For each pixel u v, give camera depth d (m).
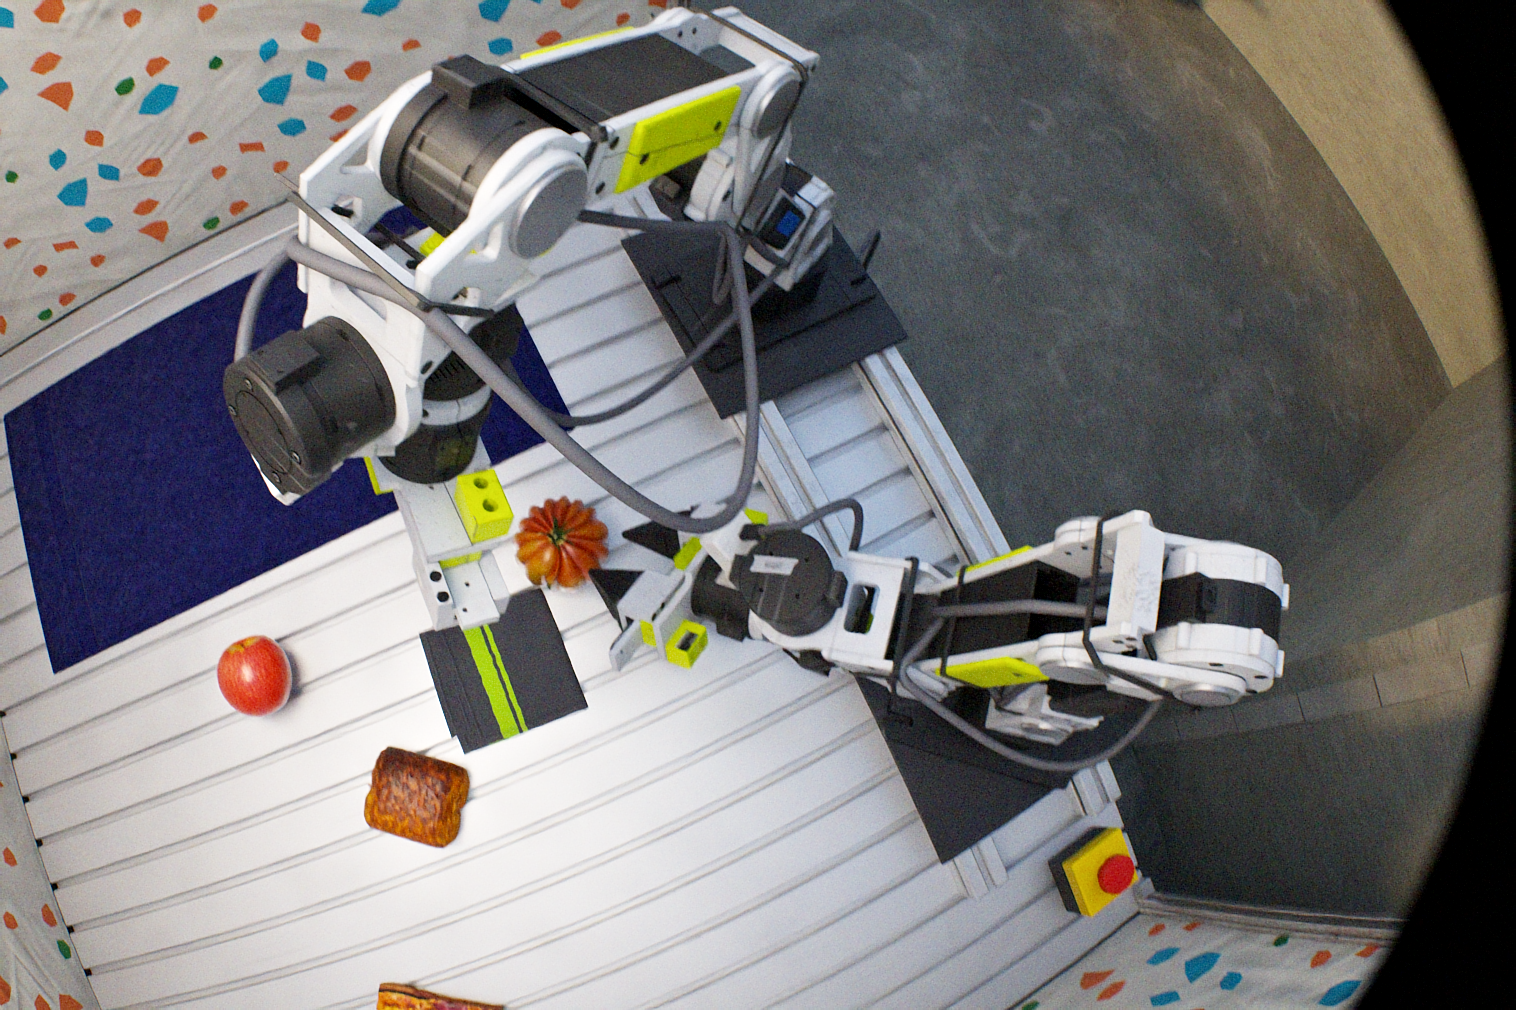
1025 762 0.500
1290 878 1.008
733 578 0.546
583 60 0.357
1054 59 2.200
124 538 0.826
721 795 0.735
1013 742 0.629
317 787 0.745
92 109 0.692
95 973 0.682
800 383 0.814
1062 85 2.158
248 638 0.754
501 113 0.294
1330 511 1.678
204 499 0.838
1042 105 2.123
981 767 0.683
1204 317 1.878
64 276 0.874
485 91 0.296
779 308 0.804
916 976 0.672
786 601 0.522
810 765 0.740
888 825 0.717
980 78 2.154
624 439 0.863
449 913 0.705
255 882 0.713
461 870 0.718
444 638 0.783
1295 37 1.967
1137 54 2.236
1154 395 1.804
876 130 2.074
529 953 0.691
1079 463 1.752
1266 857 1.084
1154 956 0.558
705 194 0.477
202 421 0.867
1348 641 0.859
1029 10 2.284
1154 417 1.784
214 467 0.849
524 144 0.286
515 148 0.285
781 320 0.826
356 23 0.771
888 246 1.947
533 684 0.770
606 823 0.730
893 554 0.803
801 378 0.816
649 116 0.334
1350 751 0.850
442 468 0.436
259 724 0.765
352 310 0.329
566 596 0.800
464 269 0.293
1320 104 2.009
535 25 0.882
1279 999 0.356
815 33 2.207
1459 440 1.216
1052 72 2.177
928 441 0.798
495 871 0.718
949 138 2.068
